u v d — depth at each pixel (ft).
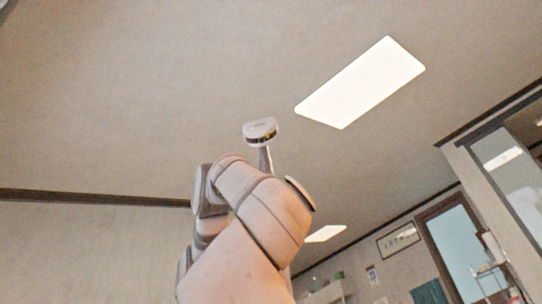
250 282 0.849
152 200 7.662
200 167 2.117
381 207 14.730
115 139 5.836
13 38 3.964
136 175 6.831
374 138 9.308
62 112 5.016
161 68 5.029
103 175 6.468
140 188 7.233
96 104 5.121
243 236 0.928
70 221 6.307
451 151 10.802
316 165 9.341
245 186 1.286
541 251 8.042
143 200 7.517
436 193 16.093
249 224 0.973
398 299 15.026
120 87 5.034
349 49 6.154
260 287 0.846
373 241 17.095
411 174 12.737
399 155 10.881
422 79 7.820
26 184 5.922
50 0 3.789
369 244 17.154
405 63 6.731
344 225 14.697
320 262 18.400
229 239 0.934
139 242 6.951
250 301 0.821
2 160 5.319
